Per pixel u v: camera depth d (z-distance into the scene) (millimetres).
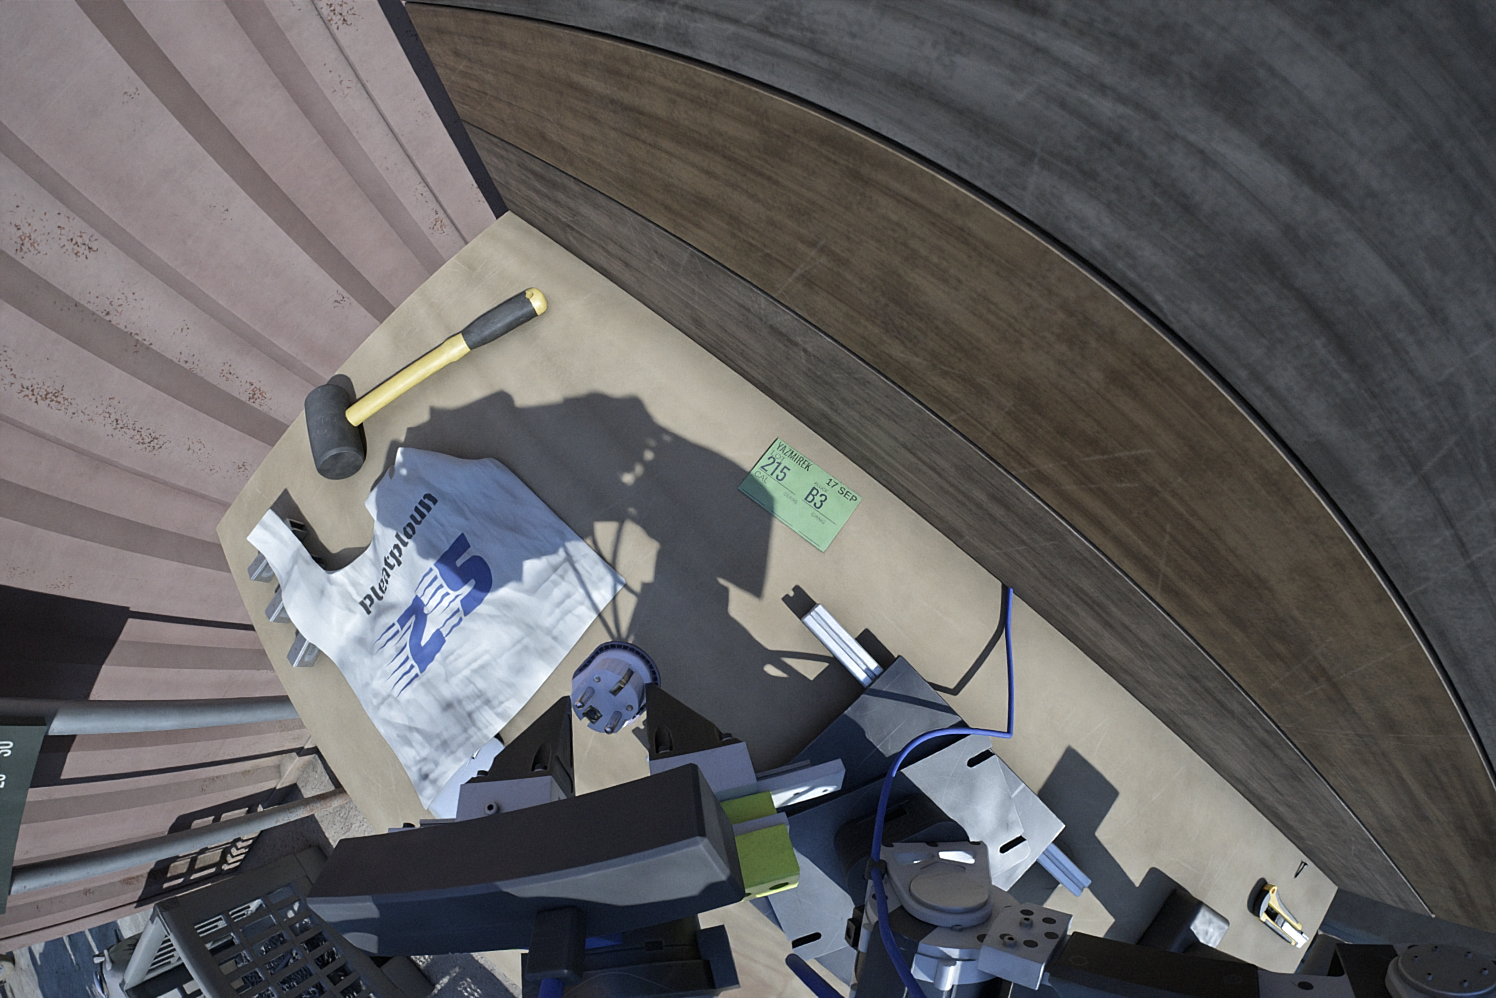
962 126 135
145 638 467
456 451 443
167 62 185
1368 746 145
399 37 364
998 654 383
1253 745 252
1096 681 371
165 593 466
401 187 518
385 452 444
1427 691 98
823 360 334
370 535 415
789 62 156
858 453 414
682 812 93
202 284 352
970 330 213
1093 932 290
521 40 237
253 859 892
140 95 174
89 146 154
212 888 543
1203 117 79
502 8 216
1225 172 84
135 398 330
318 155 410
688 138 234
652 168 279
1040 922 148
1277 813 280
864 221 205
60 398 233
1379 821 156
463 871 83
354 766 341
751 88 179
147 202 243
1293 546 140
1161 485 186
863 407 346
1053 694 369
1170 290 124
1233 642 209
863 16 122
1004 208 153
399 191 520
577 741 361
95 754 361
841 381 339
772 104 180
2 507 185
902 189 176
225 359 450
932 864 219
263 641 374
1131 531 225
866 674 362
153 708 369
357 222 520
